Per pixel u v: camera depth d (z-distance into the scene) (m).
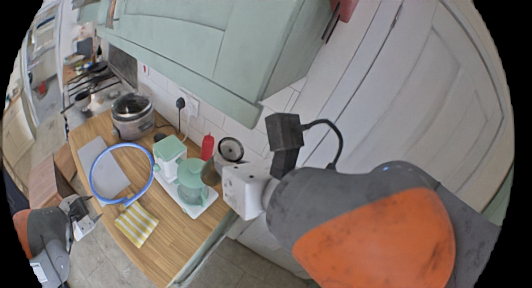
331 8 0.204
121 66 0.919
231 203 0.212
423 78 0.263
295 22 0.140
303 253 0.110
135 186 0.533
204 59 0.193
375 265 0.059
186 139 0.820
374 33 0.278
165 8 0.180
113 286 0.544
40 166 0.330
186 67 0.218
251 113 0.202
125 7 0.211
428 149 0.330
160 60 0.232
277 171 0.193
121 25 0.241
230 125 0.650
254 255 1.290
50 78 1.300
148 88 0.824
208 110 0.668
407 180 0.086
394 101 0.355
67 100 0.577
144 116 0.640
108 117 0.688
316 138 0.517
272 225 0.150
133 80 0.896
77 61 0.790
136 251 0.368
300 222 0.121
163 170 0.528
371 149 0.453
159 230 0.465
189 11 0.169
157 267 0.366
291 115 0.189
